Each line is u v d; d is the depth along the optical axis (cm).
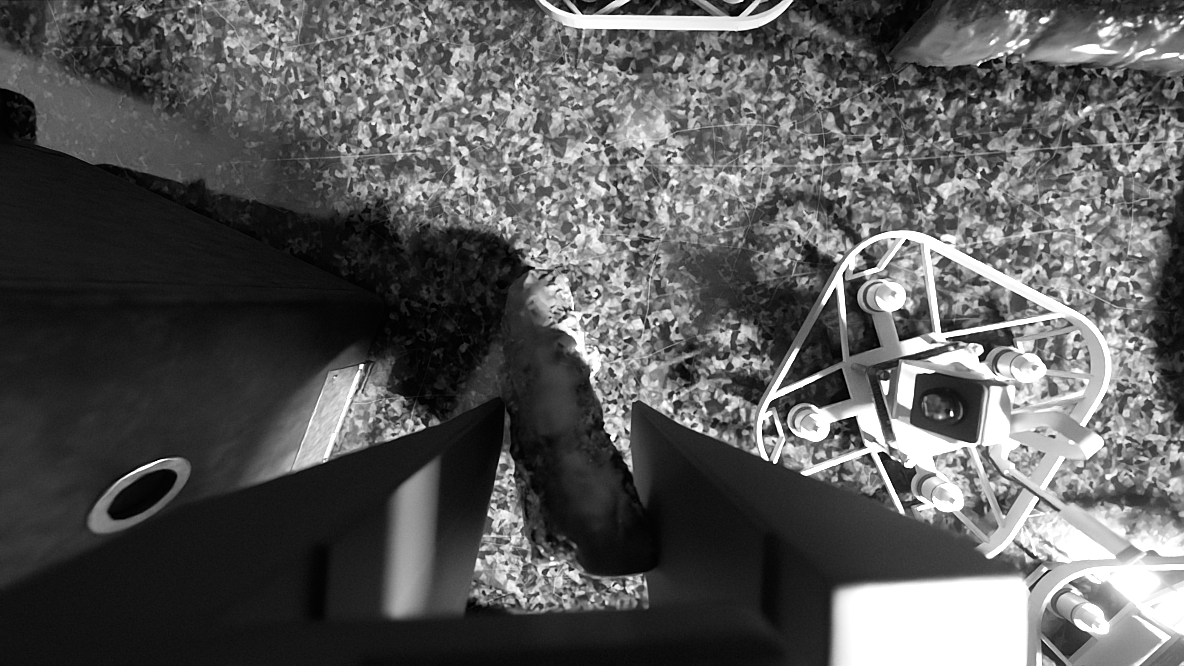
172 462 8.0
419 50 12.3
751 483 5.1
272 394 9.7
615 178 12.2
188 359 7.4
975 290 11.8
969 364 10.3
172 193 13.0
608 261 12.4
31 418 5.7
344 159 12.7
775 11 10.4
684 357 12.4
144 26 12.8
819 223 12.0
